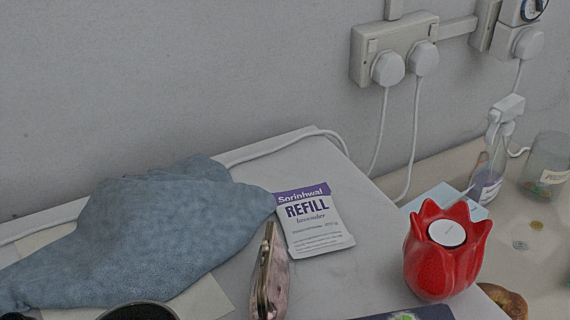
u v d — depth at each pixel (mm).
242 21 658
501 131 838
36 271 548
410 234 507
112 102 632
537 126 1245
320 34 735
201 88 686
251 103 745
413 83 907
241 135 771
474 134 1116
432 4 816
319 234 600
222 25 647
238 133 766
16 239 589
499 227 906
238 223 574
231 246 564
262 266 476
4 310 509
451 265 489
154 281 520
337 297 549
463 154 1059
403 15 791
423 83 921
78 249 567
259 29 678
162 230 539
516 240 881
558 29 1043
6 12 515
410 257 508
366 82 790
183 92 675
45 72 569
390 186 977
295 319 527
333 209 631
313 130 772
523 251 866
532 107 1177
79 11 550
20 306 512
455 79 963
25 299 509
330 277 568
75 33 561
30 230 596
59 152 635
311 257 589
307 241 594
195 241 546
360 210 648
